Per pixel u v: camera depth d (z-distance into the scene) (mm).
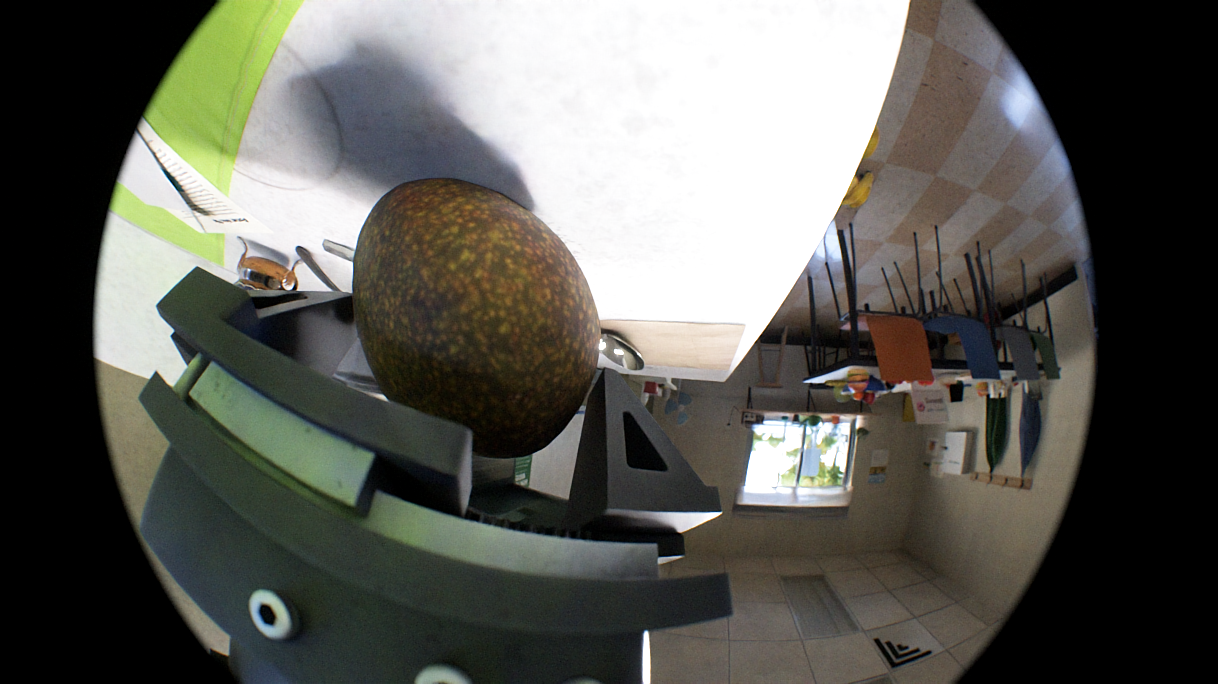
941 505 1471
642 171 74
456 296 56
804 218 76
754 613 1611
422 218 59
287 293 54
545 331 65
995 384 884
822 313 2369
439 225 59
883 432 2509
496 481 570
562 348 68
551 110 57
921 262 1151
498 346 59
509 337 60
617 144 66
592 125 60
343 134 57
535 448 76
